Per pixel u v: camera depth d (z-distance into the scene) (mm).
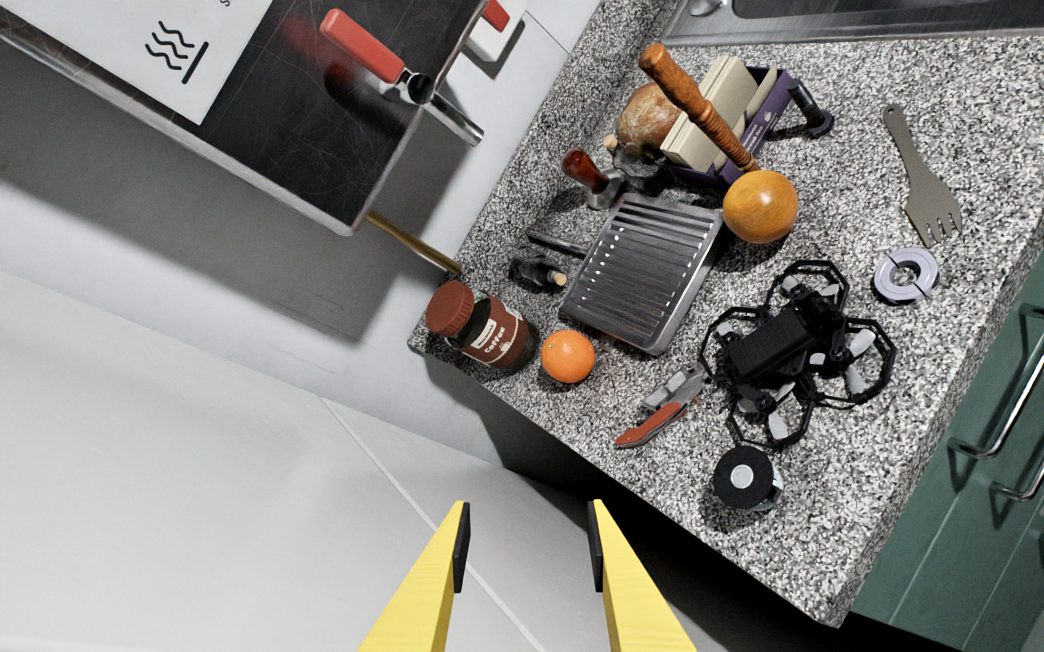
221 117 556
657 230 821
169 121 537
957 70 641
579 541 866
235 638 310
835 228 662
